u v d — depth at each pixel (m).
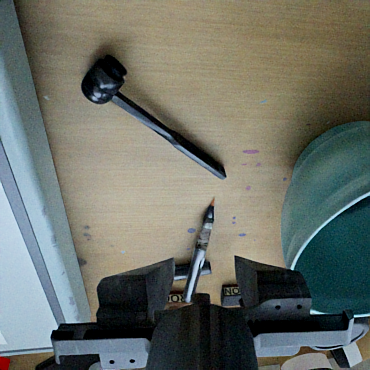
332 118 0.284
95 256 0.356
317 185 0.229
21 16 0.201
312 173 0.241
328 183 0.221
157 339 0.175
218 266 0.402
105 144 0.268
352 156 0.221
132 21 0.212
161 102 0.251
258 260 0.406
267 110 0.269
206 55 0.233
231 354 0.157
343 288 0.318
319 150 0.259
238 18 0.220
